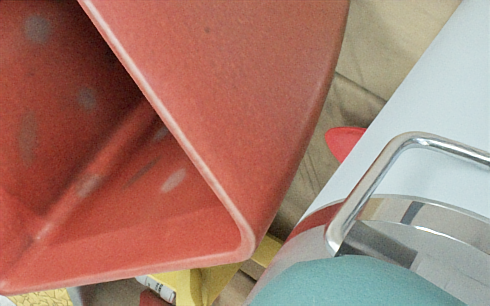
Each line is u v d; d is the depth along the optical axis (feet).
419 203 0.512
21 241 1.298
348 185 0.569
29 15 1.349
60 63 1.372
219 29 0.869
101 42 1.417
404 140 0.513
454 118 0.582
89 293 2.039
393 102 0.672
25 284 1.204
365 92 1.358
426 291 0.318
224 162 0.813
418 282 0.327
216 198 1.003
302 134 0.926
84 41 1.399
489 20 0.700
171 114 0.779
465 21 0.731
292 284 0.322
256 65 0.899
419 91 0.646
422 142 0.520
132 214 1.149
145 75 0.769
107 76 1.419
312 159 1.511
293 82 0.943
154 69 0.778
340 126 1.425
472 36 0.687
